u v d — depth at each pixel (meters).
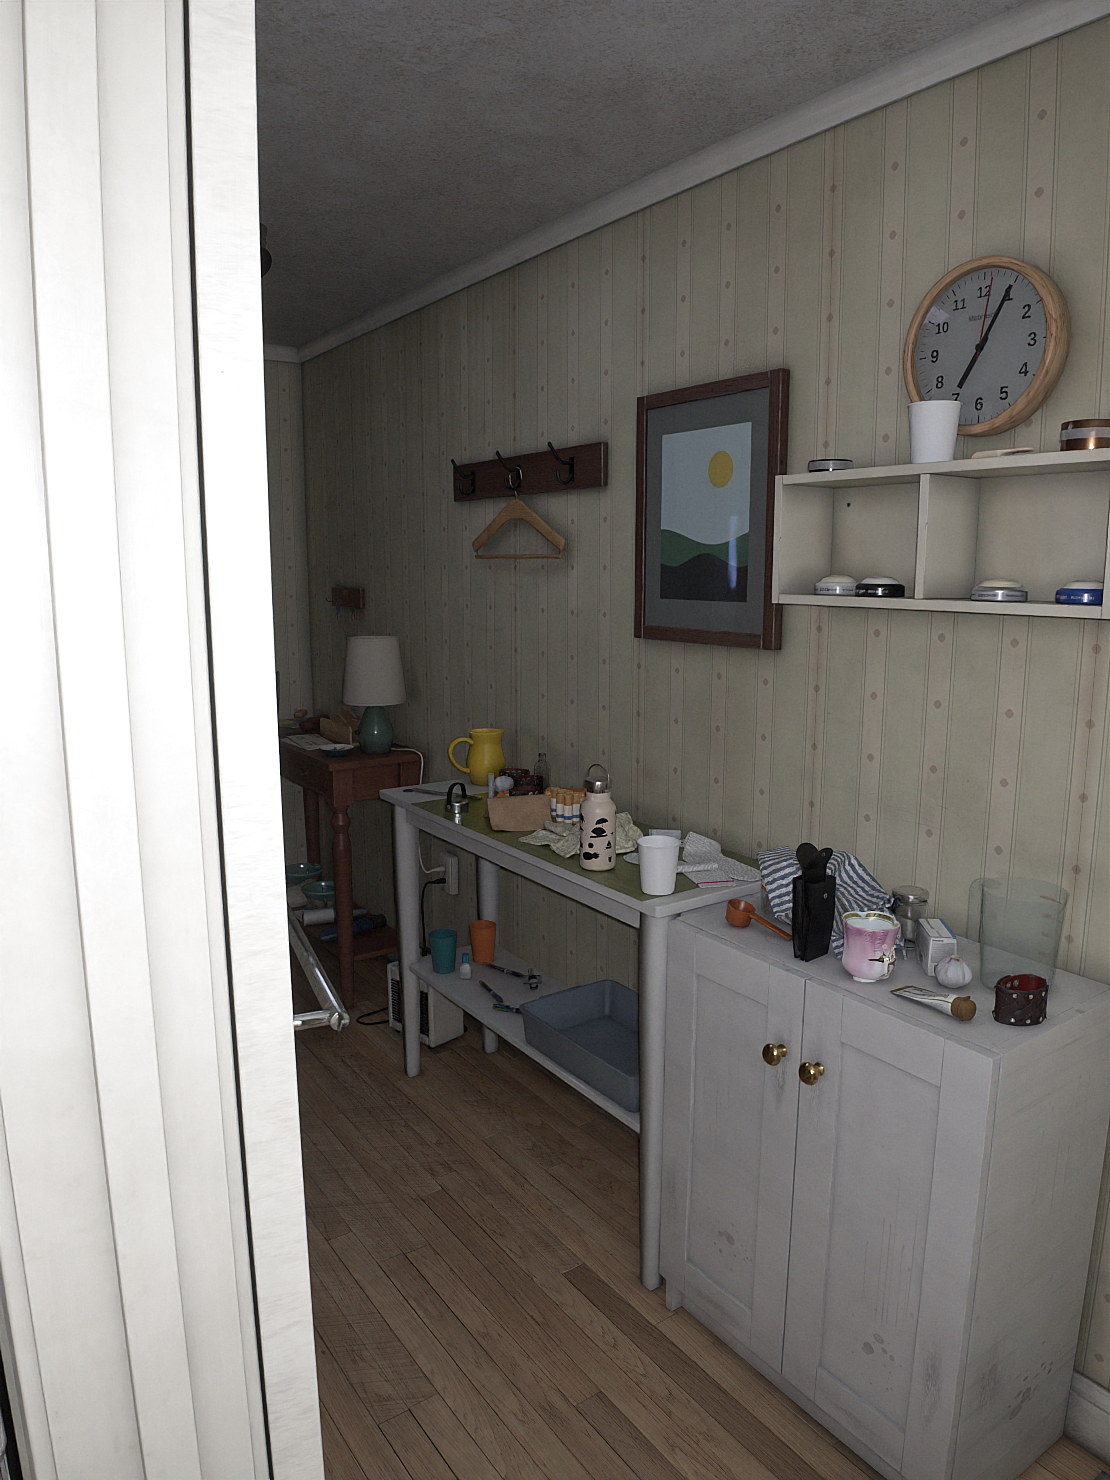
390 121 1.798
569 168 2.026
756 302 1.888
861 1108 1.421
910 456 1.649
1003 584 1.417
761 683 1.979
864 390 1.709
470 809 2.426
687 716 2.167
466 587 2.889
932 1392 1.346
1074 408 1.415
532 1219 2.135
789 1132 1.533
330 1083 2.707
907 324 1.626
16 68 0.469
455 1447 1.554
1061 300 1.398
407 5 1.407
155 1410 0.597
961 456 1.572
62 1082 0.552
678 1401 1.647
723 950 1.619
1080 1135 1.405
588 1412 1.625
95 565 0.515
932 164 1.553
